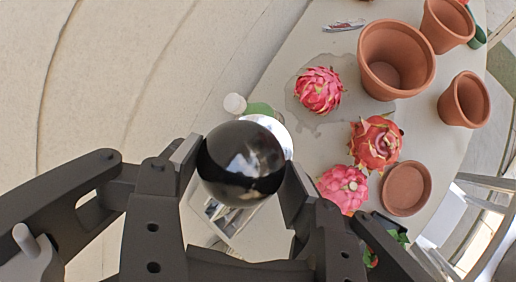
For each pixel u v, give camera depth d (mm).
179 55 268
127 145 268
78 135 175
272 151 85
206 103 393
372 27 253
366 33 260
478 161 657
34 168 112
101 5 124
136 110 254
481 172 631
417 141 304
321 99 321
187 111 351
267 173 80
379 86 243
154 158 54
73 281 195
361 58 250
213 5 257
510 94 497
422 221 271
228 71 392
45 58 92
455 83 201
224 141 80
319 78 315
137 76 221
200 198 489
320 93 317
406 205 289
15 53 51
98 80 172
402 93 221
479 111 189
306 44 426
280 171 88
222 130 87
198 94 350
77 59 134
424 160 292
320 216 58
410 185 292
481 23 210
